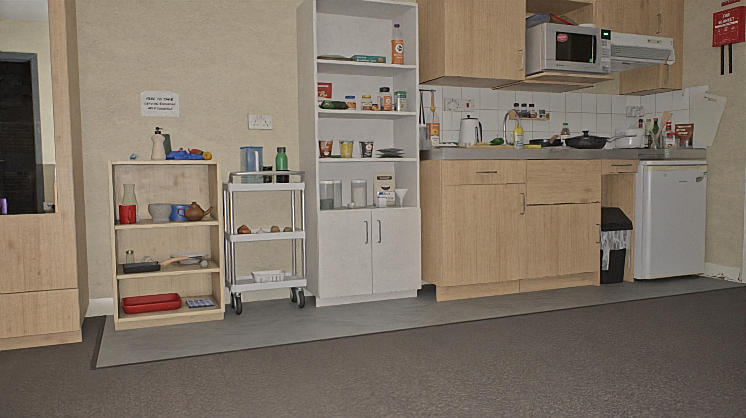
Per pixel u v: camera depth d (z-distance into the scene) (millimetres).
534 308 3307
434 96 3988
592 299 3516
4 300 2575
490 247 3553
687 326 2893
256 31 3512
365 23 3741
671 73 4292
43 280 2628
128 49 3251
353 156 3762
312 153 3368
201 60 3402
